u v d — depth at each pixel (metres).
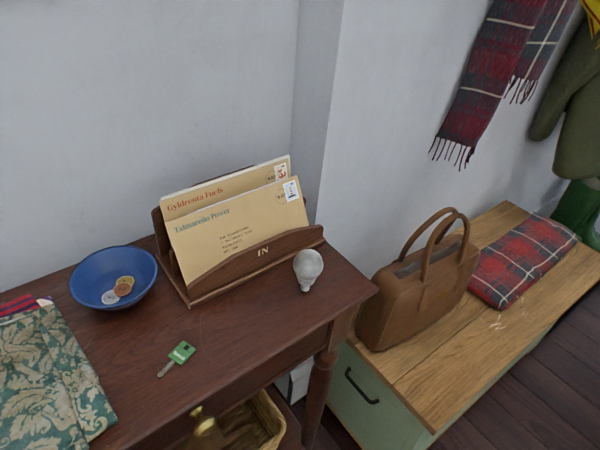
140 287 0.596
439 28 0.732
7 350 0.498
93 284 0.587
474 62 0.823
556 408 1.353
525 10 0.735
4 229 0.569
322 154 0.738
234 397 0.607
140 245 0.674
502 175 1.352
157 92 0.590
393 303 0.833
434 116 0.888
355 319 1.016
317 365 0.774
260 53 0.656
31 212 0.578
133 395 0.492
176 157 0.670
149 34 0.540
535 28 0.778
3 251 0.586
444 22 0.731
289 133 0.795
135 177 0.645
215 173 0.739
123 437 0.457
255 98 0.700
